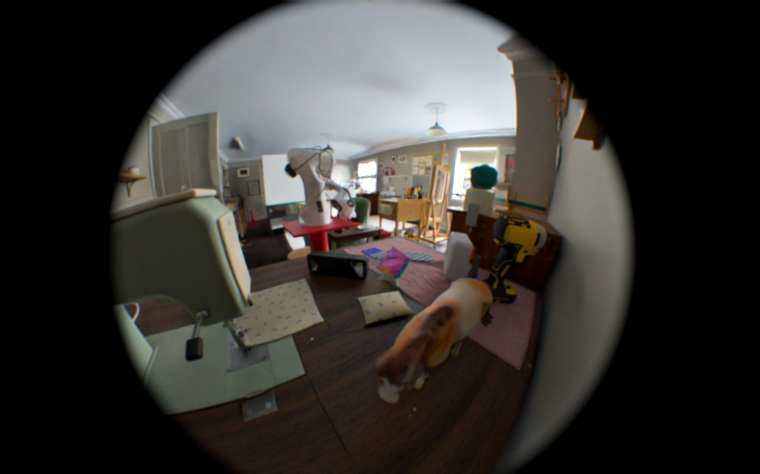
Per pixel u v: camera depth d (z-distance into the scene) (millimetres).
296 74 1067
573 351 90
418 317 82
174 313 195
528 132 728
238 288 139
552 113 517
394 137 3541
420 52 801
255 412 104
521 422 93
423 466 70
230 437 69
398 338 70
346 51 831
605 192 95
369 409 129
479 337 211
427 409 125
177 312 200
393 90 1511
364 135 3458
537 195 834
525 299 281
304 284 351
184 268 93
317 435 98
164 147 711
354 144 4287
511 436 87
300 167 633
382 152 5148
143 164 551
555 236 275
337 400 137
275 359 174
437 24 461
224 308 126
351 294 328
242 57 596
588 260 133
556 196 580
